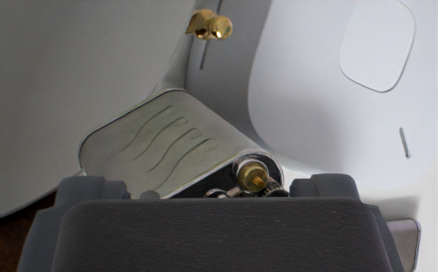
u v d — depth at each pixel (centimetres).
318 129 44.5
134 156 20.8
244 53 41.7
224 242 9.2
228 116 42.8
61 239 9.3
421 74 47.8
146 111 23.0
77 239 9.1
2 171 29.4
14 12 33.0
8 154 30.1
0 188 28.8
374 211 15.6
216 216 9.6
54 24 33.1
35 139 30.8
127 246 9.0
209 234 9.3
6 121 31.3
